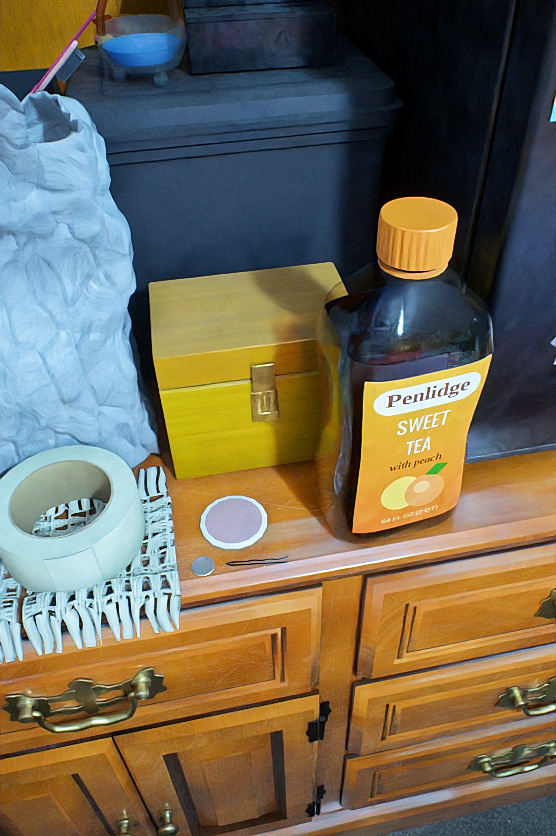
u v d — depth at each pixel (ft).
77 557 1.545
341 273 2.117
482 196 1.501
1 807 2.400
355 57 1.922
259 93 1.713
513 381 1.683
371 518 1.645
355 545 1.741
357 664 2.290
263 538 1.765
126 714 2.026
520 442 1.851
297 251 2.032
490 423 1.774
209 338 1.683
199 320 1.744
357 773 2.900
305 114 1.736
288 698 2.371
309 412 1.837
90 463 1.744
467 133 1.496
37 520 1.800
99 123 1.662
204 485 1.909
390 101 1.769
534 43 1.193
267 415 1.805
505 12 1.269
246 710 2.346
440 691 2.485
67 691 1.955
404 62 1.793
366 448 1.494
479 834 3.538
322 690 2.420
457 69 1.497
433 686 2.442
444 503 1.696
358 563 1.723
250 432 1.849
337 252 2.062
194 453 1.865
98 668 1.928
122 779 2.477
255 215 1.924
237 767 2.576
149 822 2.876
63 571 1.562
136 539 1.697
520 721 2.963
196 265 1.998
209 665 2.023
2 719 1.999
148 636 1.857
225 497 1.863
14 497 1.676
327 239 2.024
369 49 2.050
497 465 1.938
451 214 1.270
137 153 1.726
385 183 2.089
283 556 1.721
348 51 1.971
